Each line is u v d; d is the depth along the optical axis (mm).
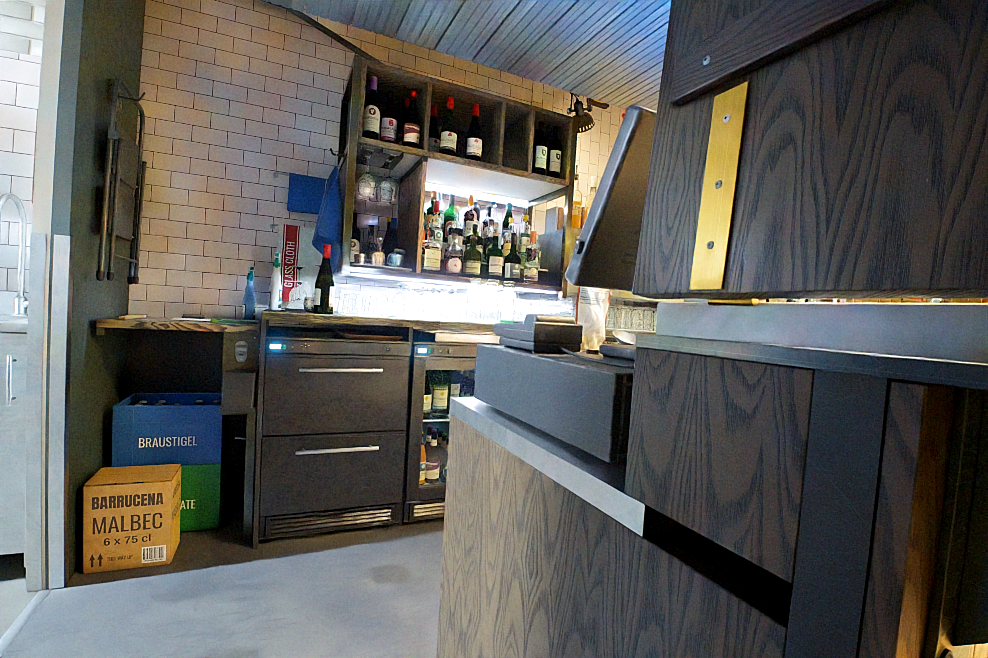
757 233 340
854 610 267
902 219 258
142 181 1969
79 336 1612
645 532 431
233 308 2320
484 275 2526
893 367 257
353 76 2034
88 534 1625
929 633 260
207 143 2229
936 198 244
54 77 1448
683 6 440
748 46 353
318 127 2436
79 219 1562
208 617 1461
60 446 1512
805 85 320
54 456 1506
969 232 230
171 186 2178
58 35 1445
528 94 2938
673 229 417
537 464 606
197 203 2228
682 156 418
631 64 2163
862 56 287
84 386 1673
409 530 2165
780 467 314
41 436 1490
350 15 1913
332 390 2000
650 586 416
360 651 1368
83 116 1538
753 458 332
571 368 603
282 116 2360
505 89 2870
